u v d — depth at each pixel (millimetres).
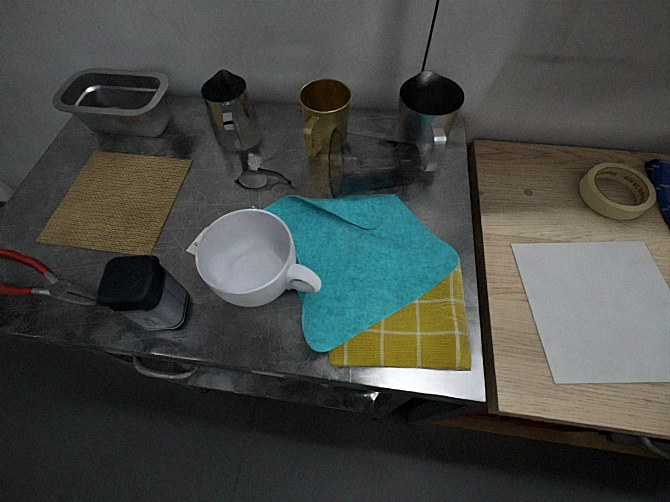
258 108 627
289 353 407
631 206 531
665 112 555
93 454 1140
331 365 397
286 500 1066
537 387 428
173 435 1162
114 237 491
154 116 560
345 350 403
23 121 786
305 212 504
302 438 1148
